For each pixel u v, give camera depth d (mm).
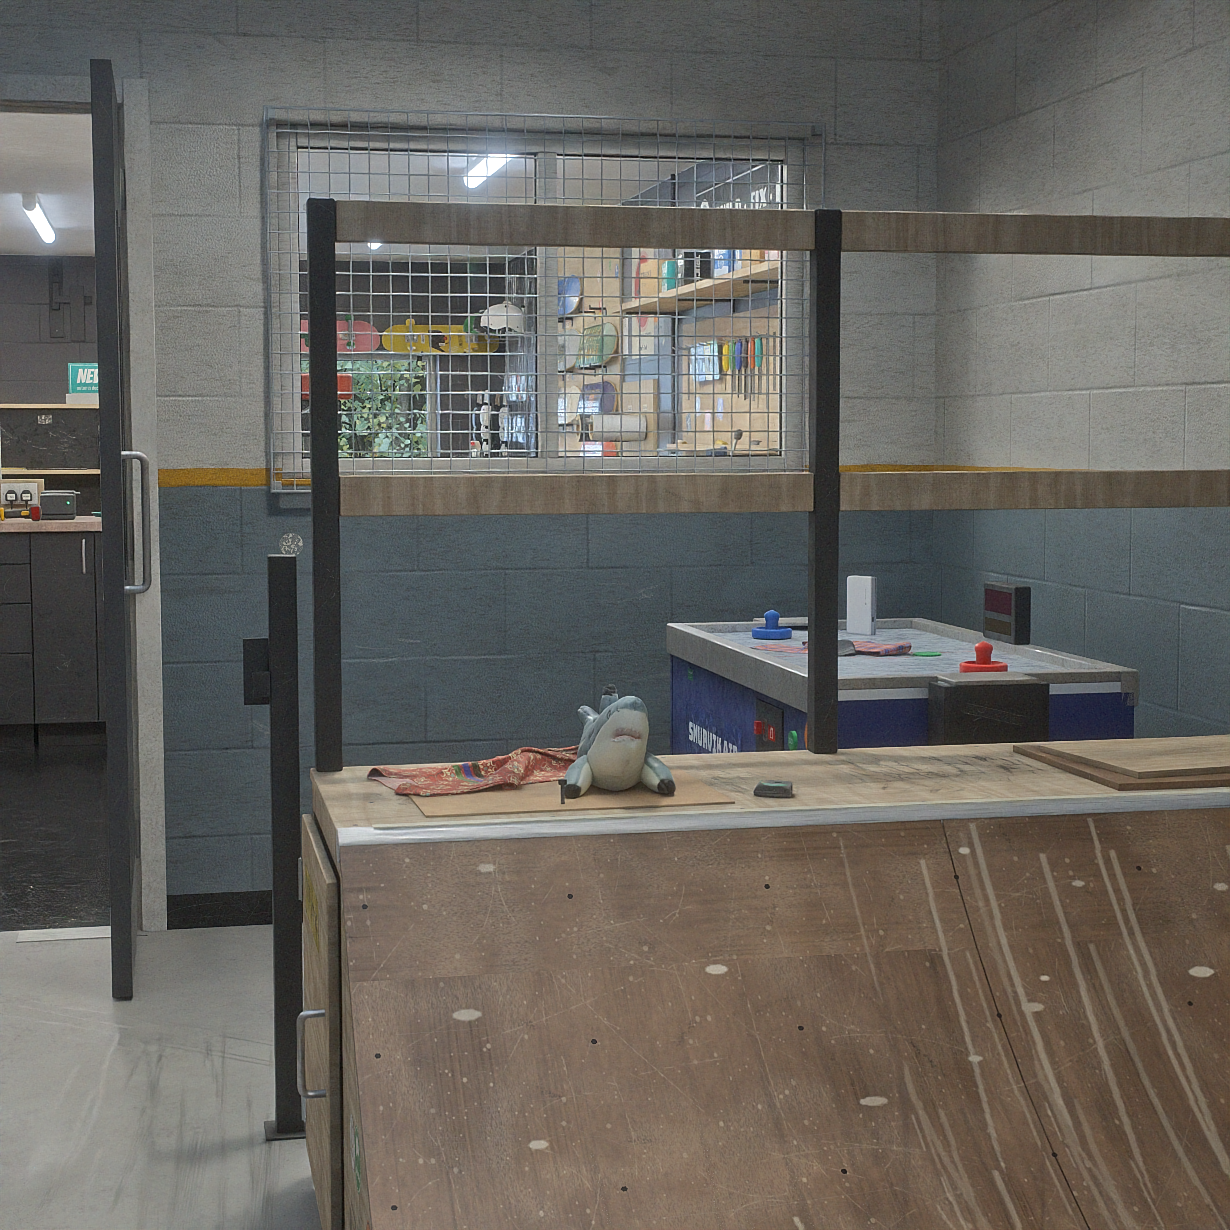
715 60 5446
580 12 5361
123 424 4832
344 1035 2938
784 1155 2687
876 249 3608
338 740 3473
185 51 5162
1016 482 3696
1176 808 3193
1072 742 3788
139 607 5232
